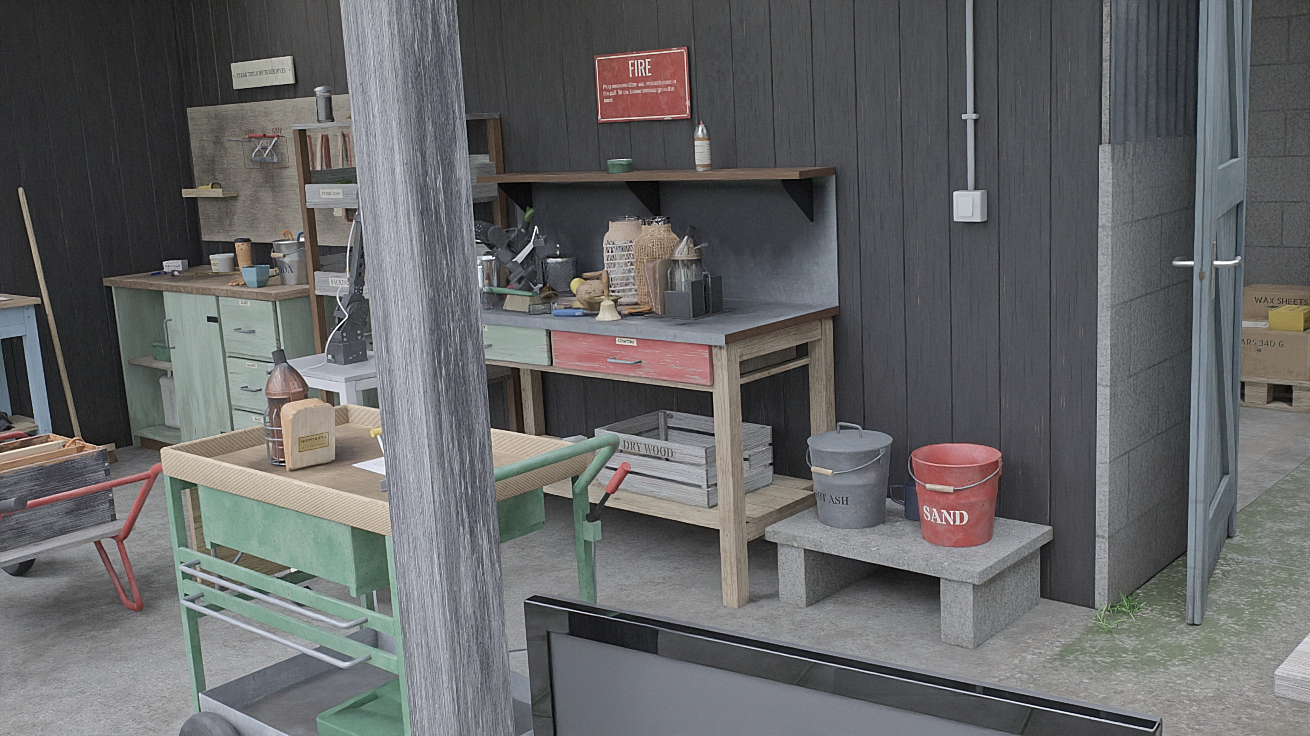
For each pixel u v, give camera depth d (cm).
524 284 437.2
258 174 631.3
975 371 398.2
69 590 452.3
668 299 418.3
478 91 522.2
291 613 418.9
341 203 524.5
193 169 674.7
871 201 411.8
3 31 601.0
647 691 210.9
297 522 256.7
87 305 641.1
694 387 397.4
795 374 443.4
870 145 408.4
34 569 477.0
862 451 388.1
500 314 446.7
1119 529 386.0
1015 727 175.1
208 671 376.9
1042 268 378.1
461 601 195.8
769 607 401.6
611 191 482.8
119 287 644.9
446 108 185.9
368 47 182.1
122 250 651.9
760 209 439.4
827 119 417.1
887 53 398.8
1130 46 364.6
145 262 661.5
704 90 447.6
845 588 413.8
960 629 363.8
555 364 433.4
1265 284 659.2
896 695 184.4
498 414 549.3
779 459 454.4
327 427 280.8
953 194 387.7
